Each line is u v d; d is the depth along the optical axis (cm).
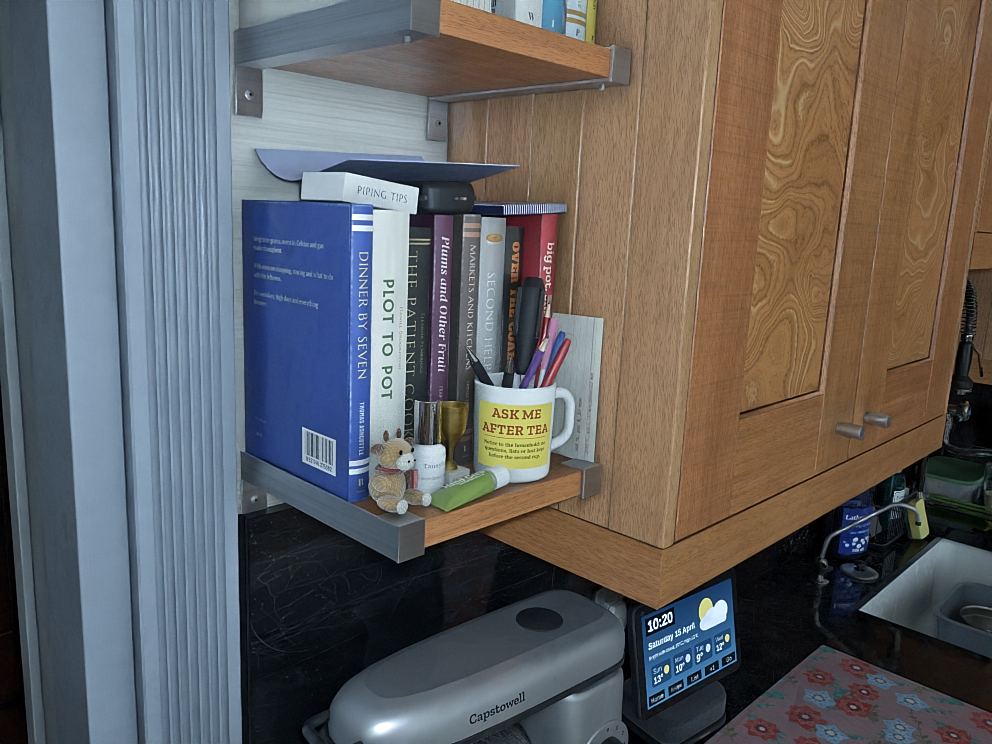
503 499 71.9
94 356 68.8
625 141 75.7
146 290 69.7
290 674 87.5
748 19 72.8
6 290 82.8
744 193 77.5
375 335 67.4
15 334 84.0
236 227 76.6
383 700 75.4
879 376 114.2
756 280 83.8
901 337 120.7
